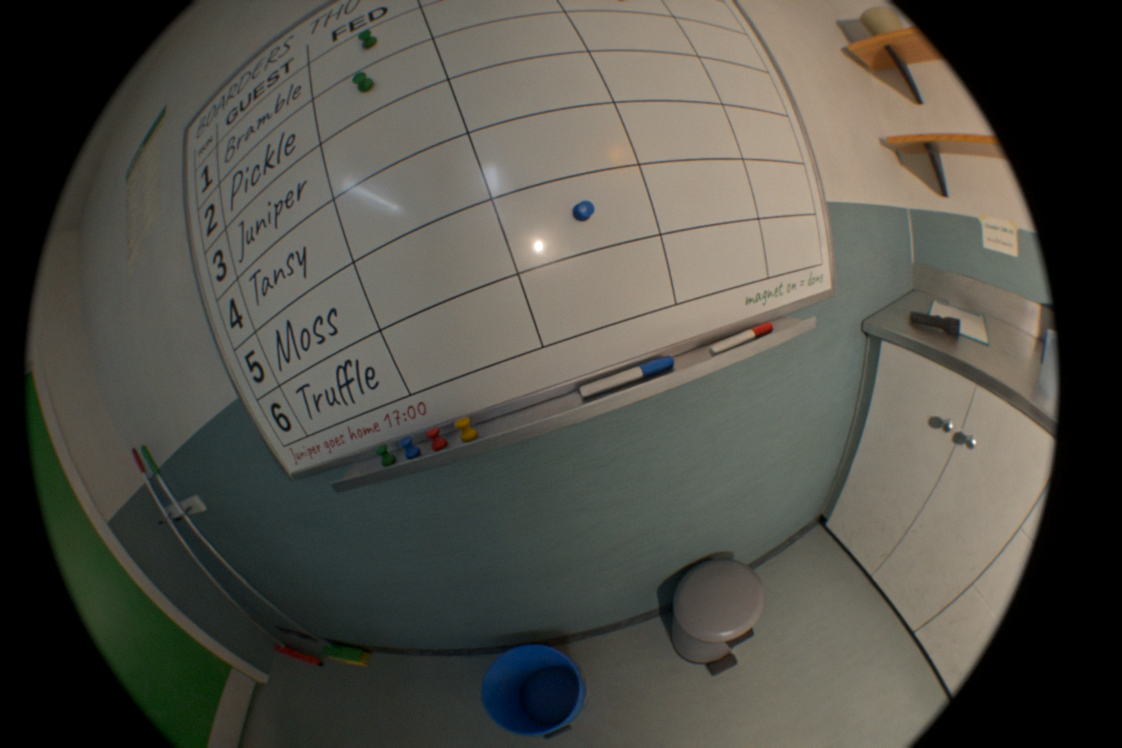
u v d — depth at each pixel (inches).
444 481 18.22
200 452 15.49
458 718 21.61
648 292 14.40
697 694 18.29
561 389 15.75
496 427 15.01
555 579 23.85
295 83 6.72
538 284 13.80
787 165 11.46
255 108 6.51
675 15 6.91
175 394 12.97
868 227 13.41
